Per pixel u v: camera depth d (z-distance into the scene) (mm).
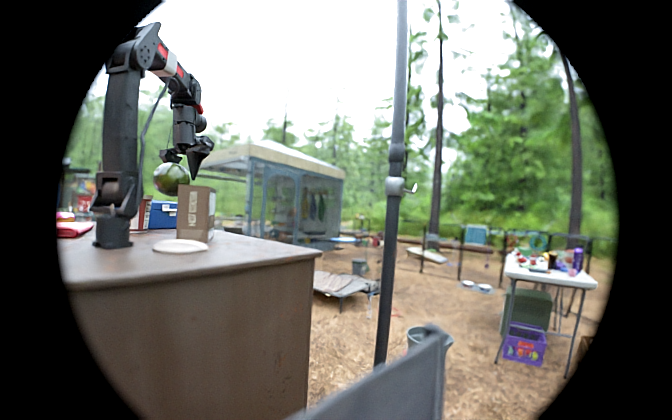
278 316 478
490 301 3141
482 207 11420
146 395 286
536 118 6759
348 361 1705
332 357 1744
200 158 636
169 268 312
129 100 385
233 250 484
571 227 5704
